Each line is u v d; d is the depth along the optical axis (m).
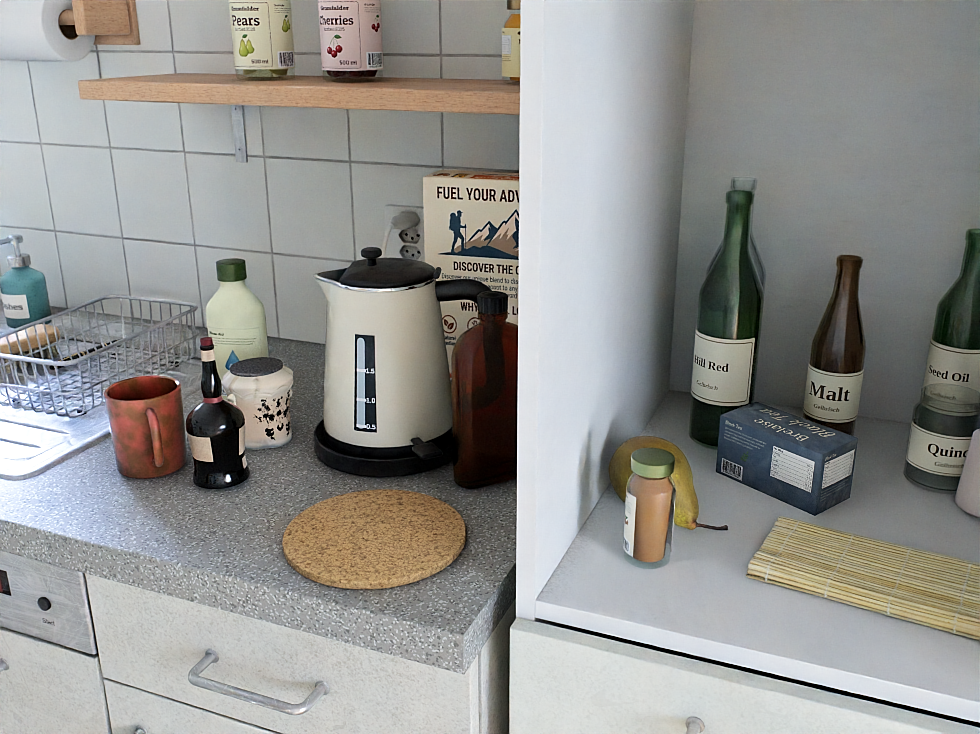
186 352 1.467
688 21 1.109
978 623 0.772
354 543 0.911
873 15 1.060
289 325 1.518
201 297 1.569
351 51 1.181
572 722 0.824
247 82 1.209
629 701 0.794
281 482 1.052
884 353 1.171
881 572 0.849
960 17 1.029
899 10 1.049
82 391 1.198
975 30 1.027
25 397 1.279
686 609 0.809
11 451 1.138
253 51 1.221
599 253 0.875
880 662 0.742
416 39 1.284
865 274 1.150
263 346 1.211
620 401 1.032
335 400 1.071
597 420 0.947
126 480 1.057
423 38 1.280
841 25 1.075
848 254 1.150
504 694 0.917
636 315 1.051
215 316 1.191
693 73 1.152
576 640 0.800
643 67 0.939
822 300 1.179
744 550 0.899
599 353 0.921
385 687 0.869
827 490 0.961
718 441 1.042
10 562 1.023
